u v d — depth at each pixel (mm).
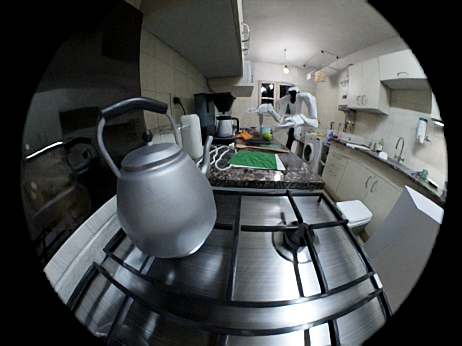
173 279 121
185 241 121
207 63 565
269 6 531
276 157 485
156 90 345
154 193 102
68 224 82
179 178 123
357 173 952
